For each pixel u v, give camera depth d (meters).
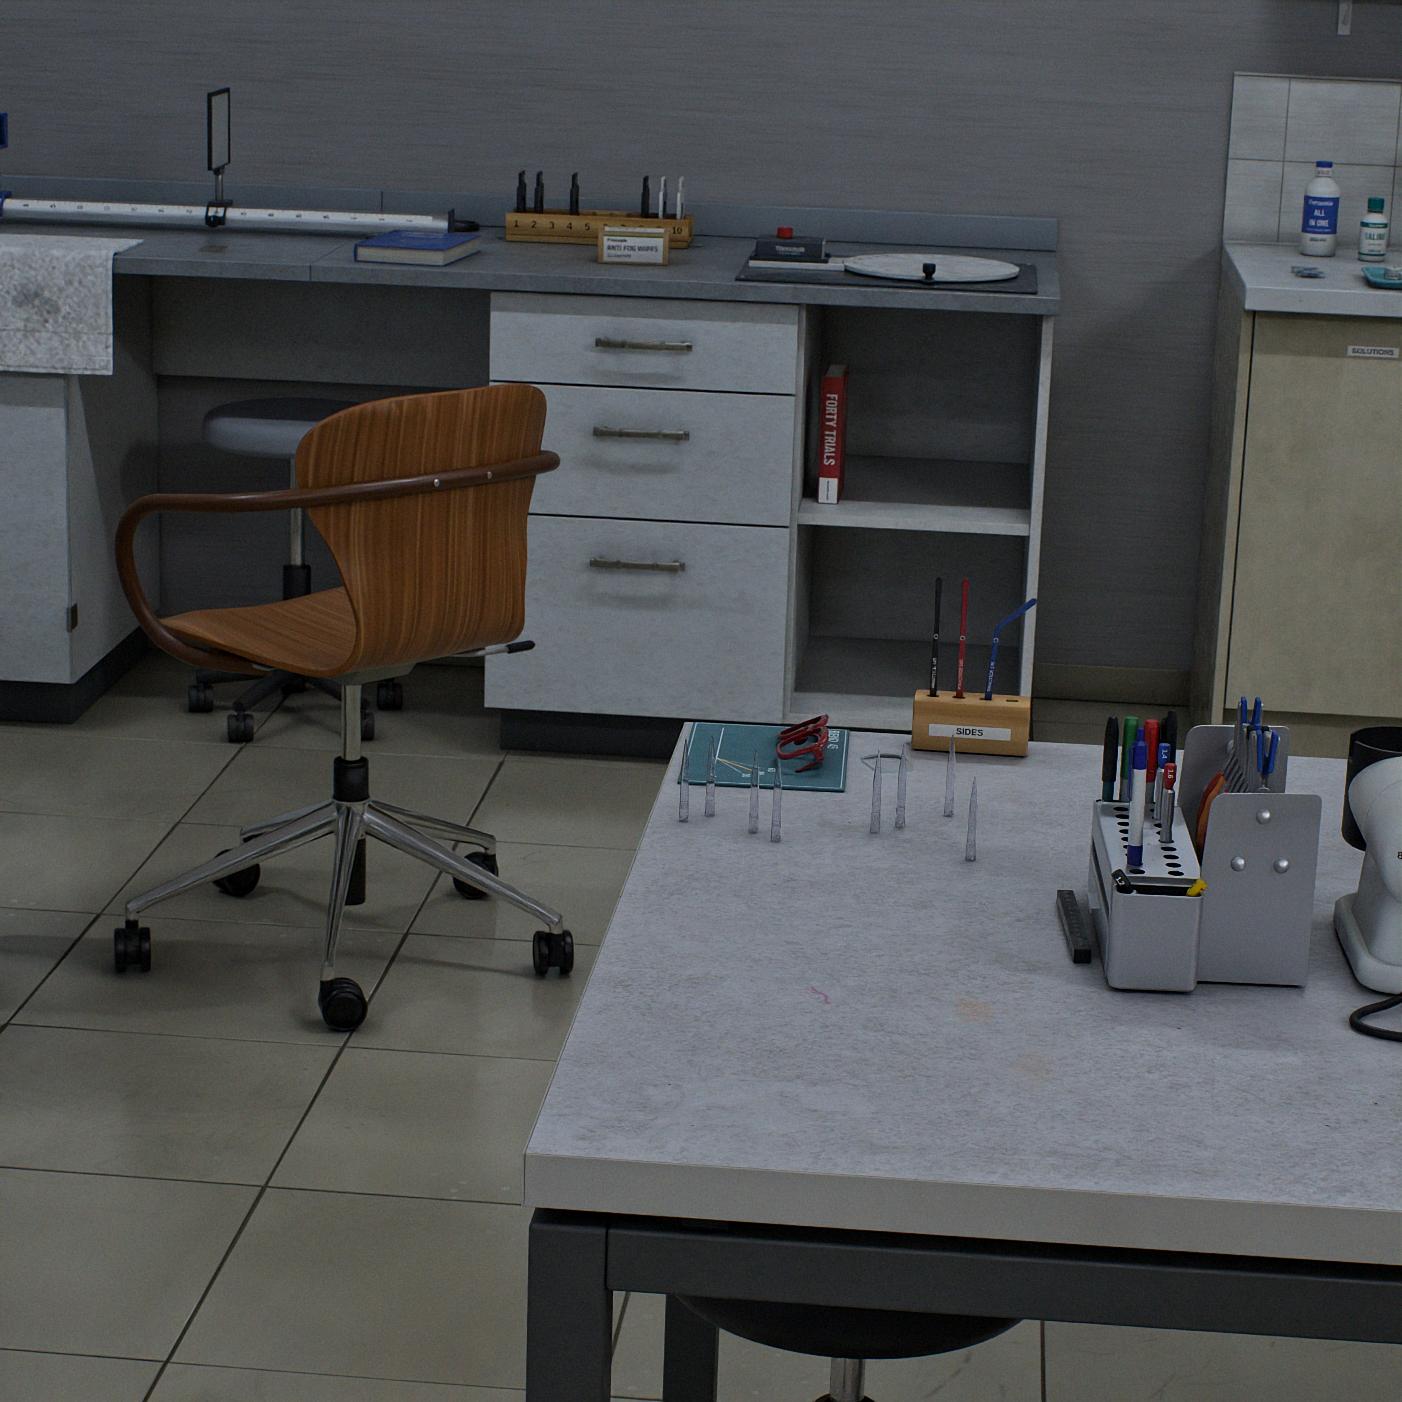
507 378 5.332
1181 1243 1.948
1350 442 5.277
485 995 4.394
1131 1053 2.171
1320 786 2.814
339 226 5.638
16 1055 4.122
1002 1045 2.179
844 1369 2.547
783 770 2.797
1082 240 5.806
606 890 4.850
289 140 5.894
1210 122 5.729
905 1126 2.035
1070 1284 1.966
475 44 5.816
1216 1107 2.082
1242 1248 1.945
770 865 2.546
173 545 6.120
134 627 5.950
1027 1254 1.970
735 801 2.713
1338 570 5.335
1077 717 5.909
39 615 5.519
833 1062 2.138
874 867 2.550
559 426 5.345
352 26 5.828
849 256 5.576
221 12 5.844
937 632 2.871
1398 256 5.656
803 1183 1.961
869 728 5.505
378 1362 3.328
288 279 5.303
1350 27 5.662
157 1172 3.778
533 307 5.297
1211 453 5.759
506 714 5.560
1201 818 2.391
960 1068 2.135
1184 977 2.278
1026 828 2.665
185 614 4.411
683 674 5.438
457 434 4.189
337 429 4.098
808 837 2.621
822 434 5.429
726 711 5.448
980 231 5.791
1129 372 5.861
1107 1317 1.970
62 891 4.760
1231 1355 3.405
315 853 4.978
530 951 4.573
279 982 4.416
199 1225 3.639
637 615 5.418
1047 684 6.021
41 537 5.482
